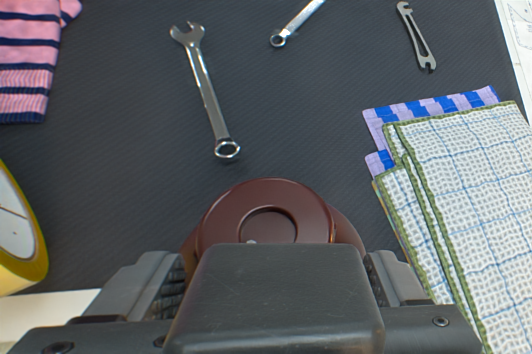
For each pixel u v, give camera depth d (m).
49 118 0.291
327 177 0.333
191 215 0.289
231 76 0.349
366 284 0.082
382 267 0.152
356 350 0.067
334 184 0.332
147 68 0.330
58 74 0.307
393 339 0.101
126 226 0.274
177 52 0.345
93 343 0.085
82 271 0.256
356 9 0.429
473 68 0.439
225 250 0.085
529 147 0.381
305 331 0.065
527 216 0.349
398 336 0.102
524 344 0.299
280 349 0.063
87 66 0.316
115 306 0.107
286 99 0.355
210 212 0.132
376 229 0.325
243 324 0.064
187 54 0.347
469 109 0.397
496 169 0.362
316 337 0.065
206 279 0.074
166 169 0.299
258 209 0.137
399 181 0.336
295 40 0.387
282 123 0.343
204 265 0.079
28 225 0.246
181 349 0.058
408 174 0.338
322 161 0.338
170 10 0.361
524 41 0.487
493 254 0.324
